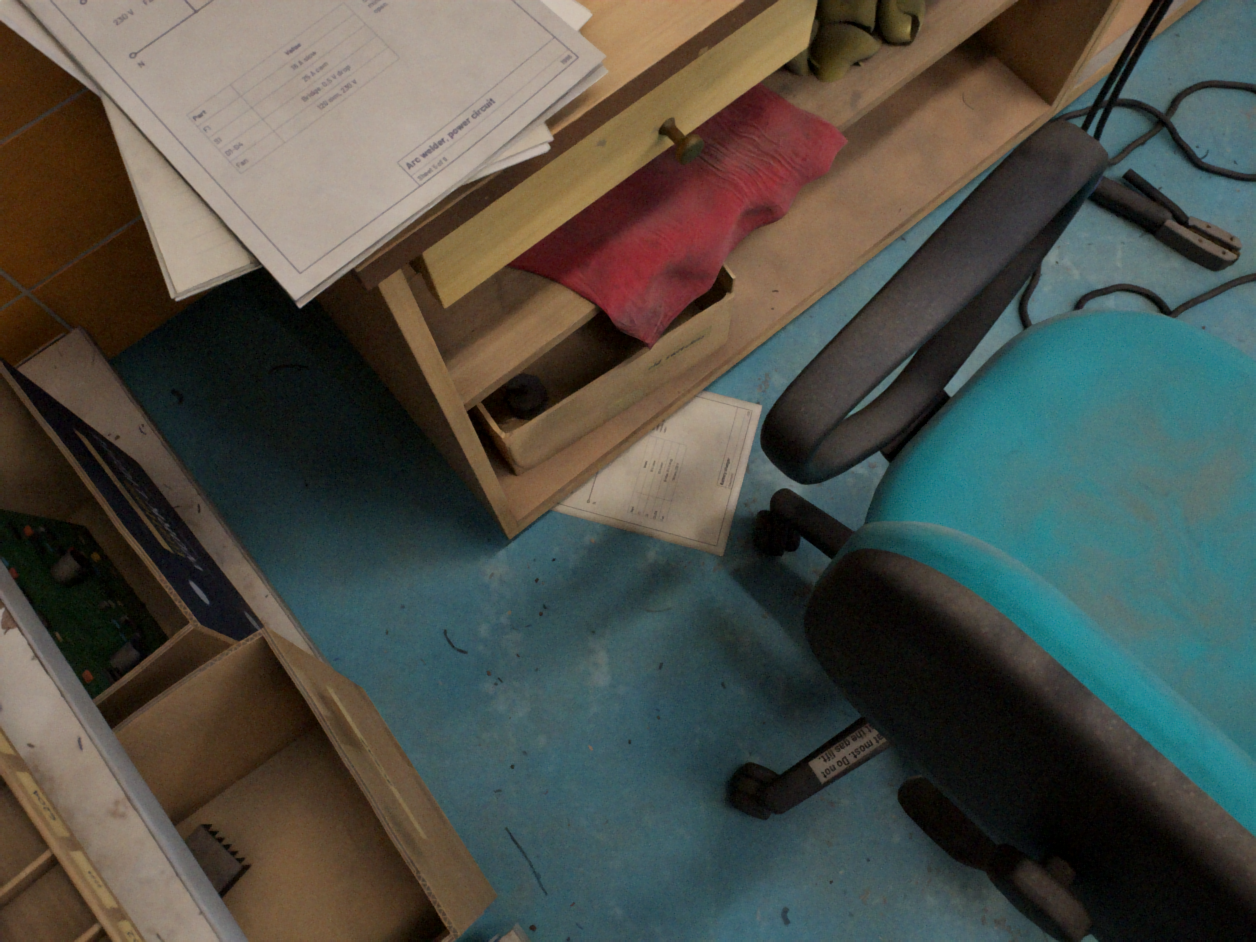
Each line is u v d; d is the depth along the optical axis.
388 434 1.399
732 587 1.331
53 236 1.205
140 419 1.207
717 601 1.326
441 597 1.333
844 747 1.160
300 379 1.424
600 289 0.940
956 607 0.430
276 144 0.569
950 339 0.856
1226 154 1.501
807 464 0.670
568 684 1.299
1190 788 0.403
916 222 1.378
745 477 1.373
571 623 1.321
